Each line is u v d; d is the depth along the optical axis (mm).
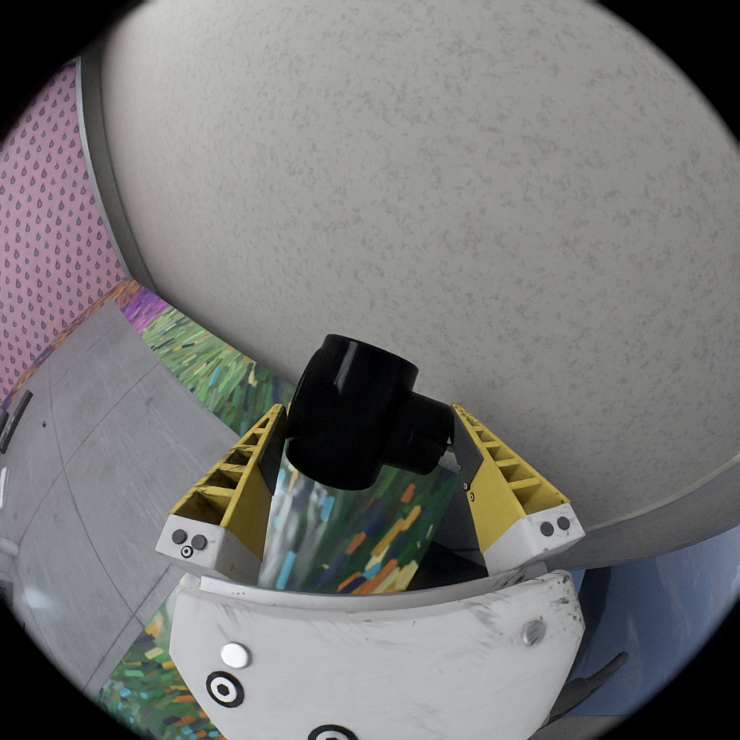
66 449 248
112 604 123
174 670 95
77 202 335
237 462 79
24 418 244
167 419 333
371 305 273
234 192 257
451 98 98
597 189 90
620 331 134
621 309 125
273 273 330
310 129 158
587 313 146
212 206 298
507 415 263
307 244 260
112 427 304
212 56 102
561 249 132
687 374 101
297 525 263
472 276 188
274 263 314
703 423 98
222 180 251
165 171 294
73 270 439
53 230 297
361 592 216
